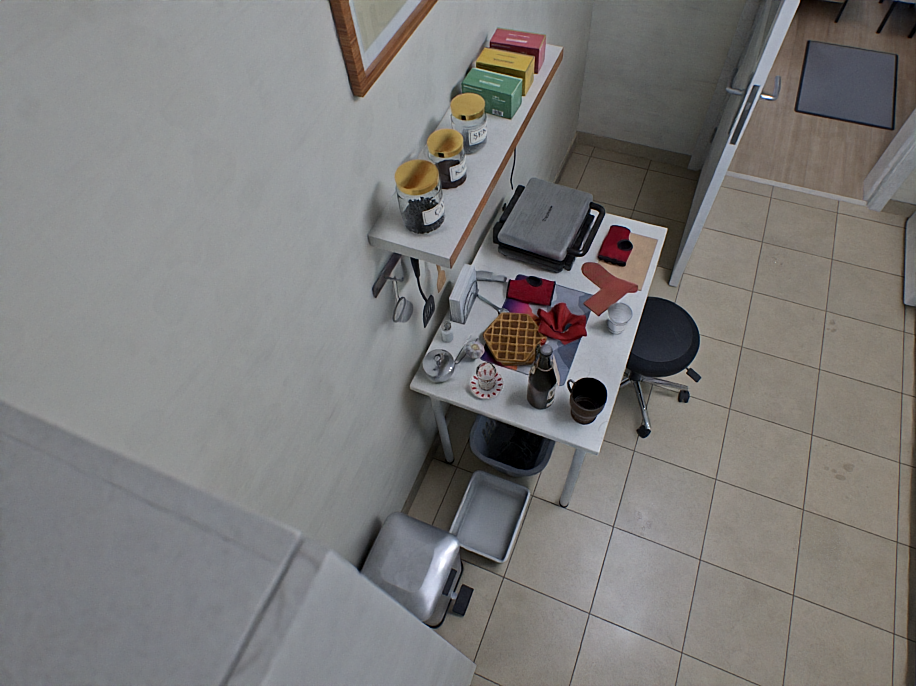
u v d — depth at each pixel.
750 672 1.963
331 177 1.059
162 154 0.696
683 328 2.109
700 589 2.105
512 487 2.265
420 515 2.299
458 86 1.490
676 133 3.095
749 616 2.051
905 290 2.665
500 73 1.448
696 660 1.989
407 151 1.324
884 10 3.917
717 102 2.851
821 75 3.584
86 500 0.327
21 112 0.535
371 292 1.374
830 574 2.108
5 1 0.496
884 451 2.335
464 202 1.293
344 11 0.909
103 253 0.661
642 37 2.749
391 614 0.490
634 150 3.274
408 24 1.112
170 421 0.852
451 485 2.356
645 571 2.147
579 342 1.809
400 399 1.818
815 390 2.490
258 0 0.764
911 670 1.941
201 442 0.937
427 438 2.276
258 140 0.846
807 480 2.291
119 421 0.760
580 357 1.782
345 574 0.342
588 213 2.027
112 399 0.738
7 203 0.547
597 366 1.762
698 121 2.990
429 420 2.222
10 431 0.353
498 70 1.443
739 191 3.120
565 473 2.357
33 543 0.316
